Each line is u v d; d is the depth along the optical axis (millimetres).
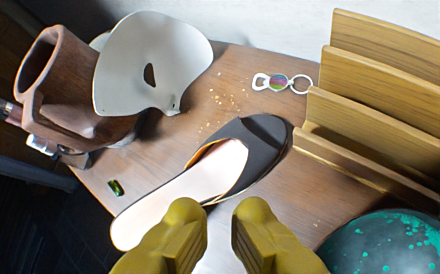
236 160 251
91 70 227
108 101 233
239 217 97
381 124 157
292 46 324
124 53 254
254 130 254
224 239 233
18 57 861
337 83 199
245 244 88
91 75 228
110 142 298
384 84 158
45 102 199
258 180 243
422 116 155
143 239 82
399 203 183
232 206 244
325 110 195
